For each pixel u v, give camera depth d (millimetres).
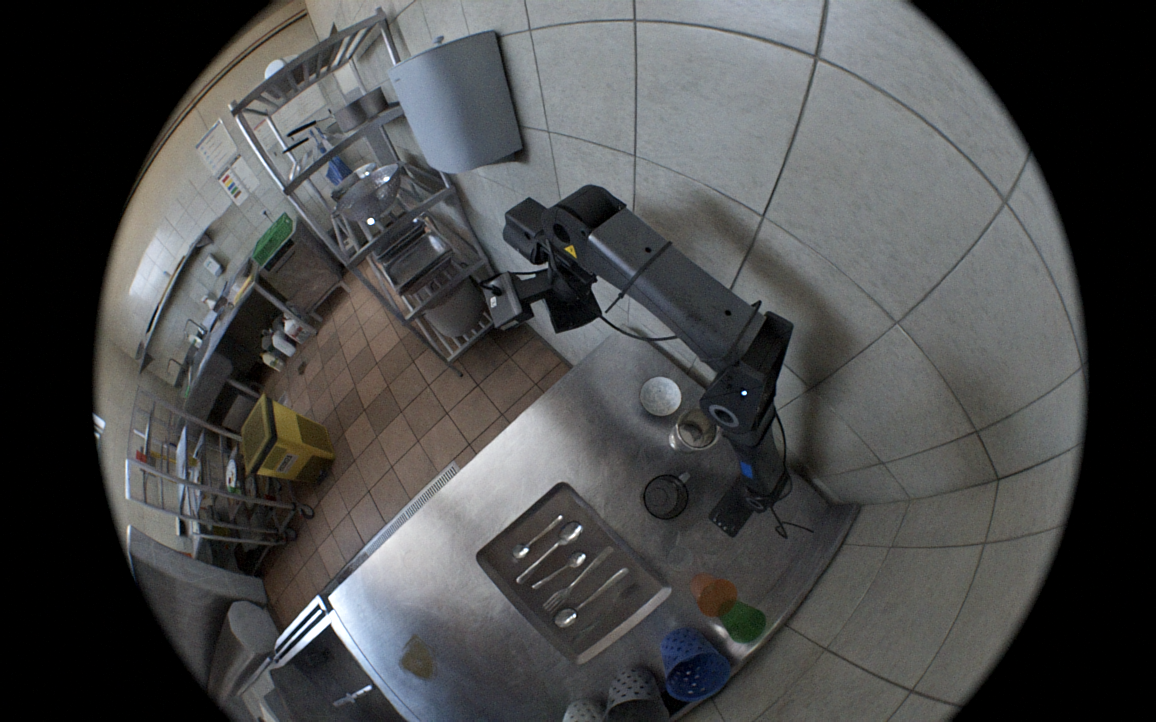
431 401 1652
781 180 225
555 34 218
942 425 200
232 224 1006
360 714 388
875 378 278
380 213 834
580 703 366
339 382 1778
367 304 2068
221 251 1030
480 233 1137
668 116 256
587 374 677
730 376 233
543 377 1660
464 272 1214
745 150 229
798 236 259
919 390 219
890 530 299
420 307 1157
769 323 244
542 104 359
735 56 142
